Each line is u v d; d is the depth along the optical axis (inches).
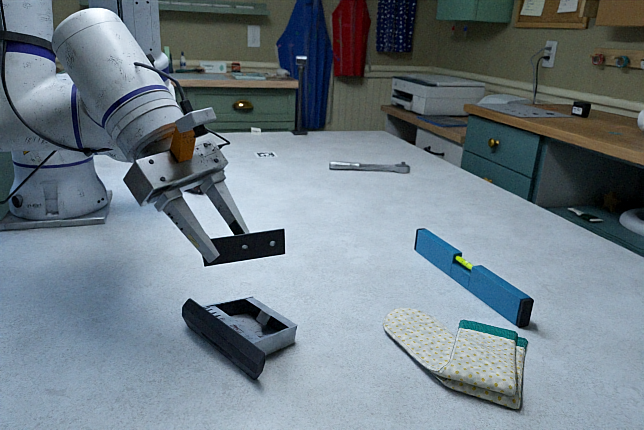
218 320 26.96
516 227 46.78
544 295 34.64
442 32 122.08
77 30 24.97
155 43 40.11
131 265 35.98
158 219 44.50
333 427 22.28
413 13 117.72
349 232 43.73
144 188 24.17
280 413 22.94
